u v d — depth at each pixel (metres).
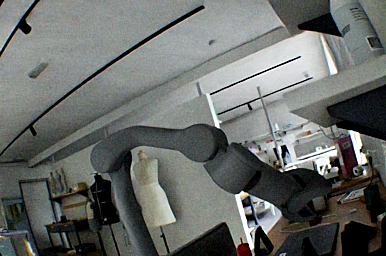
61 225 4.622
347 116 0.320
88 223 4.701
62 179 5.180
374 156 1.379
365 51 0.296
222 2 2.417
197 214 3.804
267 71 4.796
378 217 0.727
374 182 1.453
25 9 1.577
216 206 3.664
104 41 2.507
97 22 2.172
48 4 1.677
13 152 5.066
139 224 0.541
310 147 7.124
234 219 3.531
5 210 5.113
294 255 0.804
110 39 2.509
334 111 0.329
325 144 6.921
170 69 3.639
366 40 0.293
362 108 0.310
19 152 5.225
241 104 6.800
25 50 2.100
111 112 4.595
